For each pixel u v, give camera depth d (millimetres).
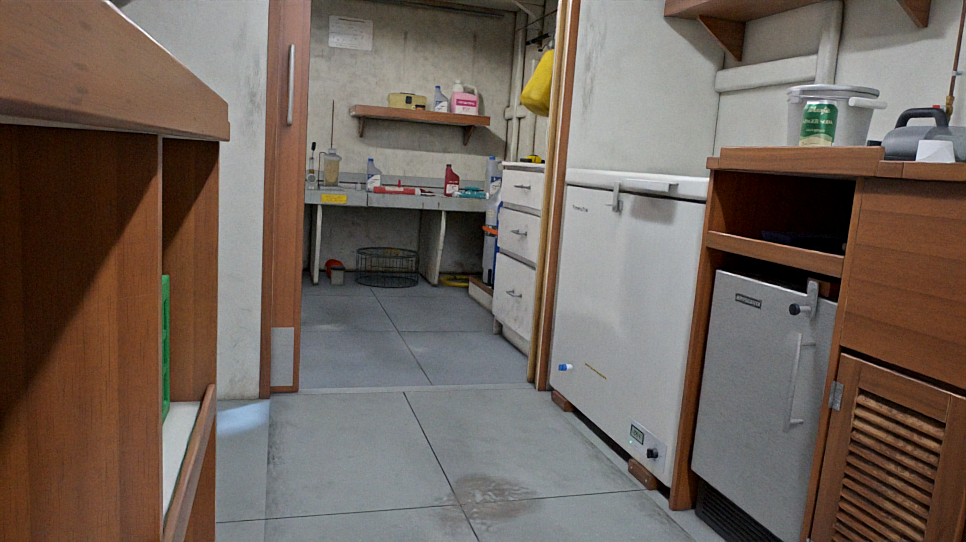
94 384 502
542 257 2582
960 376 995
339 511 1600
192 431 904
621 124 2484
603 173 2143
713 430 1594
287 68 2172
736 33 2433
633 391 1934
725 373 1557
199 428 849
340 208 4759
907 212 1089
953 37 1669
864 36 1933
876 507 1136
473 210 4307
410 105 4646
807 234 1574
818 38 2103
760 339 1447
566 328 2393
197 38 2047
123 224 490
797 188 1659
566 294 2401
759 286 1455
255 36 2091
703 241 1619
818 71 2048
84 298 491
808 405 1310
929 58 1733
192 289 984
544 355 2548
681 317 1714
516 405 2398
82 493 513
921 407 1055
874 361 1163
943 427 1027
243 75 2100
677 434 1728
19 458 496
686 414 1678
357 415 2200
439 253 4394
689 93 2541
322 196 4029
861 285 1173
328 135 4654
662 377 1790
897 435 1105
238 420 2088
